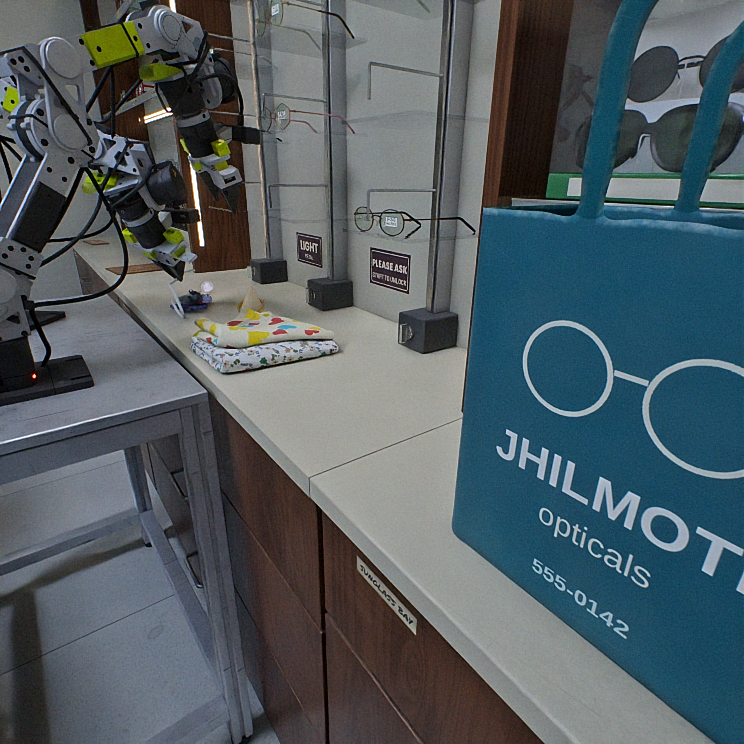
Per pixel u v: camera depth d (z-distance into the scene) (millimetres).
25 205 602
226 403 640
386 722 463
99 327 919
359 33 861
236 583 883
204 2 1207
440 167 722
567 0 453
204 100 828
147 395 641
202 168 840
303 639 624
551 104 486
